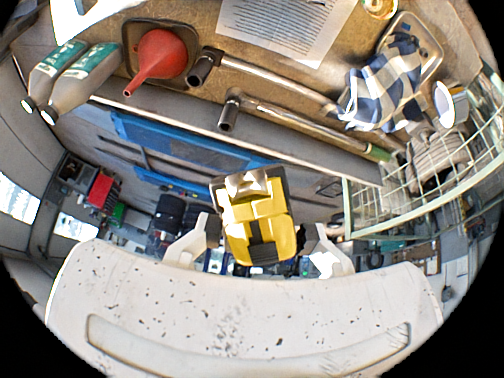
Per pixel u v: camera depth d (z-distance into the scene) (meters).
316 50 0.295
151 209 6.310
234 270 6.890
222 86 0.402
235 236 0.091
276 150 0.418
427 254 2.257
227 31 0.296
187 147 2.002
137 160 2.894
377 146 0.450
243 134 0.416
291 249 0.093
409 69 0.222
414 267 0.061
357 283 0.062
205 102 0.435
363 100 0.245
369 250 3.780
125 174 3.673
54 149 2.968
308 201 3.043
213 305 0.055
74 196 4.074
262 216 0.086
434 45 0.186
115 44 0.312
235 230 0.090
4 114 1.211
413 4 0.155
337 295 0.058
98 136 2.506
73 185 3.154
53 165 2.996
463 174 0.630
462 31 0.124
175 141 1.947
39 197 2.471
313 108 0.407
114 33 0.303
